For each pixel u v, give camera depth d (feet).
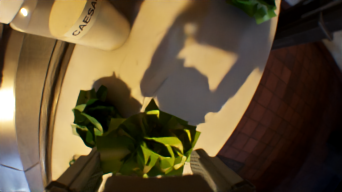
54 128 0.735
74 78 0.680
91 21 0.332
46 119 0.696
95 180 0.256
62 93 0.701
